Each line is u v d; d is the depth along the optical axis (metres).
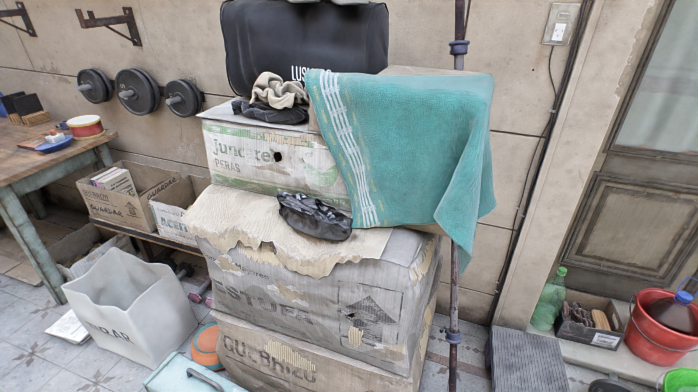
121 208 1.679
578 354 1.601
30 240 1.669
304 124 0.988
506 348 1.514
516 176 1.349
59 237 2.306
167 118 1.821
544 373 1.419
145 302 1.452
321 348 1.160
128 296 1.782
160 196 1.644
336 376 1.167
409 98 0.787
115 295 1.726
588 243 1.762
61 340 1.703
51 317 1.814
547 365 1.450
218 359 1.525
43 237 2.304
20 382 1.530
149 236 1.716
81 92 1.813
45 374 1.560
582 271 1.846
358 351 1.096
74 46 1.796
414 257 0.916
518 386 1.374
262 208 1.061
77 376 1.553
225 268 1.105
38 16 1.780
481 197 0.943
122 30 1.644
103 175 1.799
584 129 1.164
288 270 0.994
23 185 1.619
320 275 0.956
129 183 1.870
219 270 1.130
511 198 1.399
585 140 1.179
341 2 0.867
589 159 1.203
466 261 0.892
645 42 1.307
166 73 1.680
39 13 1.768
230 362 1.361
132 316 1.395
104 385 1.521
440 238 1.233
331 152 0.937
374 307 0.955
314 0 0.911
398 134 0.831
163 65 1.663
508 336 1.563
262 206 1.066
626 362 1.570
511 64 1.170
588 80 1.093
